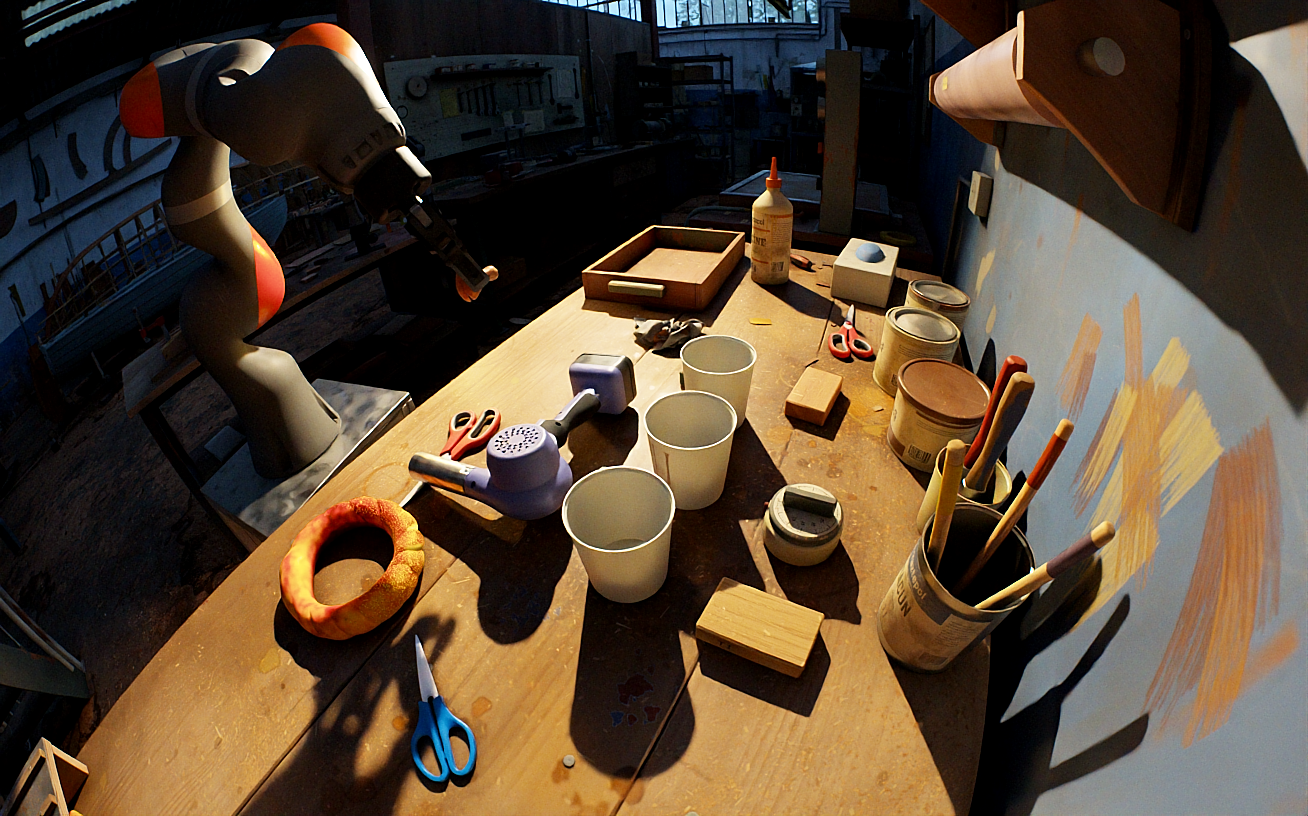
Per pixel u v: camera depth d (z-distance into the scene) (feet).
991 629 0.796
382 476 1.734
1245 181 0.244
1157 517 0.534
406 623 1.191
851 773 0.783
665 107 15.776
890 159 6.690
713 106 16.144
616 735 0.936
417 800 0.750
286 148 0.983
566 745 0.914
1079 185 1.038
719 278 2.987
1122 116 0.482
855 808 0.706
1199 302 0.456
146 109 0.857
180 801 0.482
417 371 7.886
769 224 2.805
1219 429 0.378
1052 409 1.214
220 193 1.568
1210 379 0.419
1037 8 0.466
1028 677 0.838
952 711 0.847
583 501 1.281
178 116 0.959
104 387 8.351
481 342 8.655
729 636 1.074
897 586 1.018
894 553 1.302
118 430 7.054
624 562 1.096
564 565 1.378
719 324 2.625
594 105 13.082
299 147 1.037
